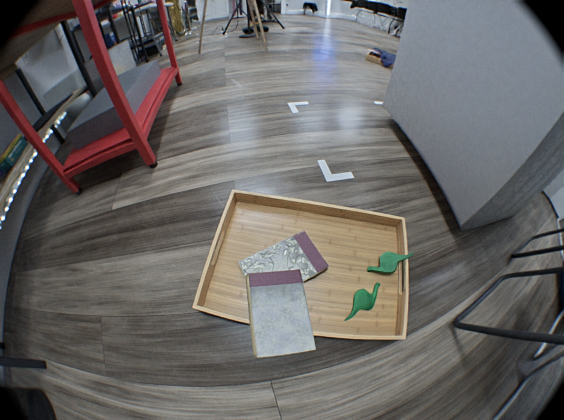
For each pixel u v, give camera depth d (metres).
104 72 0.312
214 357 0.375
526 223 0.525
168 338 0.389
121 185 0.627
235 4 3.422
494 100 0.246
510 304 0.366
